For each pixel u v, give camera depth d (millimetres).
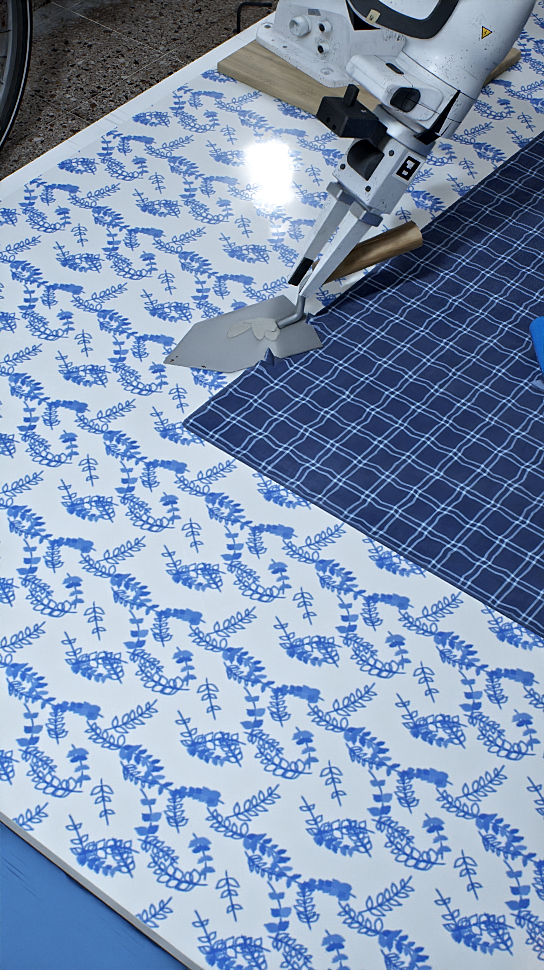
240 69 1949
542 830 1215
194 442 1507
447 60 1462
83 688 1302
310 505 1452
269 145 1859
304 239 1732
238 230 1742
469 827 1216
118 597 1371
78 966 1662
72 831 1207
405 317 1641
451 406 1547
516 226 1755
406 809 1226
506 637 1348
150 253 1710
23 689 1300
